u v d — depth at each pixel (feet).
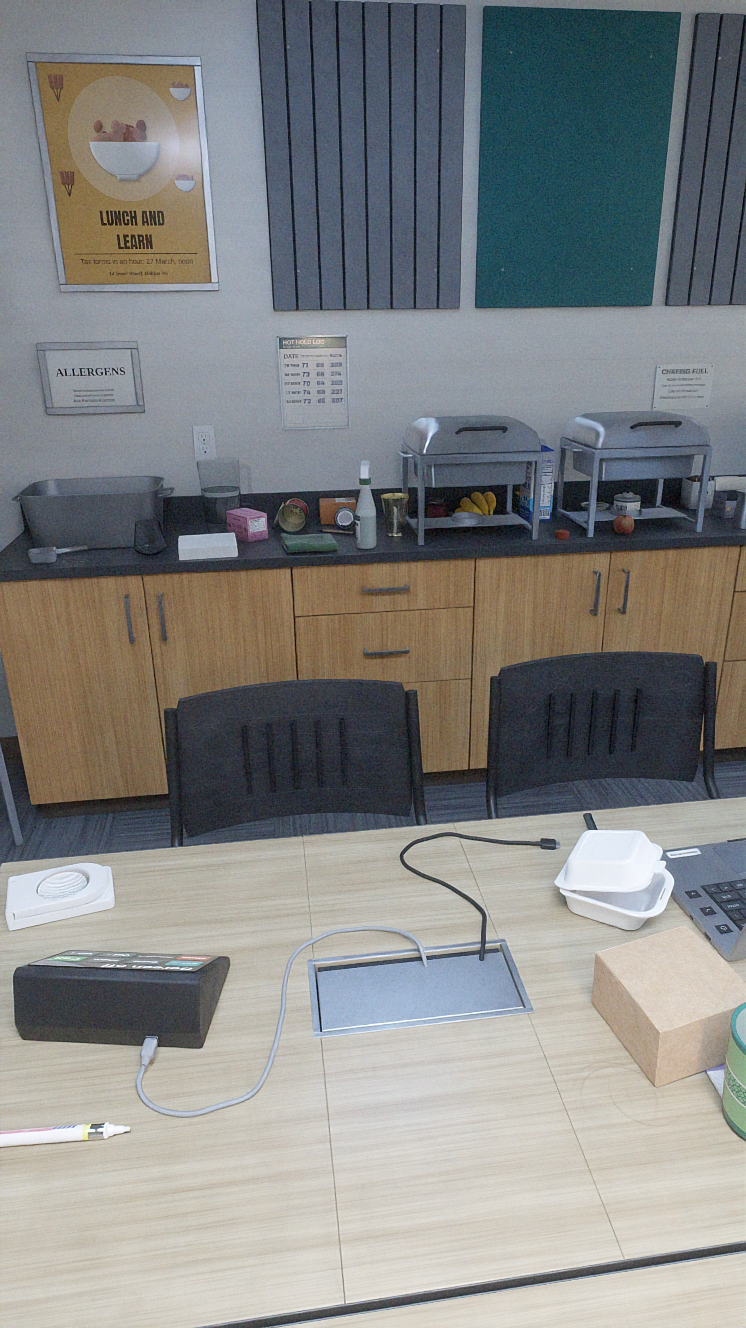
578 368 9.300
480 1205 2.491
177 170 8.053
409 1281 2.296
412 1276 2.308
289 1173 2.592
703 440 8.246
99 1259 2.361
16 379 8.565
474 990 3.290
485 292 8.815
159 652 8.139
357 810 5.330
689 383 9.521
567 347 9.199
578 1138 2.690
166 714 4.777
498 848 4.171
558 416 9.469
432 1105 2.810
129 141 7.912
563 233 8.704
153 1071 2.953
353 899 3.817
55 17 7.509
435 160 8.293
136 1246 2.393
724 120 8.515
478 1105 2.808
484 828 4.336
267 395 8.957
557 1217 2.454
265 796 5.234
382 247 8.520
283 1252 2.372
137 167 7.999
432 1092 2.857
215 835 8.592
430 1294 2.273
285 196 8.231
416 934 3.594
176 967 3.095
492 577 8.322
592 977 3.346
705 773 5.507
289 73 7.857
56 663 8.038
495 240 8.640
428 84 8.044
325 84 7.929
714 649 8.978
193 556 7.849
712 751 5.460
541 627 8.600
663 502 9.973
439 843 4.217
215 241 8.346
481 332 9.016
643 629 8.770
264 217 8.326
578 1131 2.713
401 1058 2.991
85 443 8.886
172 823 4.936
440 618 8.409
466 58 8.057
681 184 8.684
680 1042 2.813
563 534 8.371
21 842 8.457
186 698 4.861
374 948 3.517
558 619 8.593
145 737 8.453
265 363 8.834
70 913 3.711
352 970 3.400
